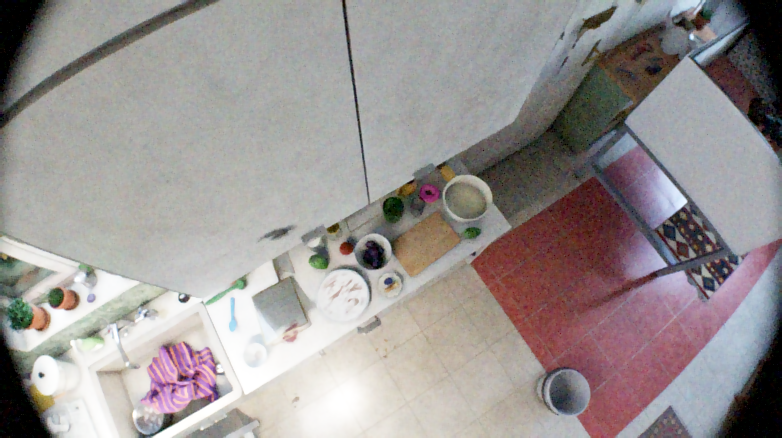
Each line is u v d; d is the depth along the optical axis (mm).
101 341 1476
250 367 1428
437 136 1019
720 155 1660
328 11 469
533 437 2154
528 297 2479
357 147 820
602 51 2152
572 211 2713
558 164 2860
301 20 458
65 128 379
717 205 1805
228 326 1540
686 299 2465
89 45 324
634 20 2002
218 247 845
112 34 331
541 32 837
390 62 633
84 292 1364
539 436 2156
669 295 2477
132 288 1393
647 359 2317
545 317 2429
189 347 1662
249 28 425
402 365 2316
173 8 367
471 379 2286
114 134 432
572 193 2768
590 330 2395
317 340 1525
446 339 2376
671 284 2507
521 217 2693
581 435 2151
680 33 2143
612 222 2683
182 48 394
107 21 317
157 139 482
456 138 1113
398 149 948
